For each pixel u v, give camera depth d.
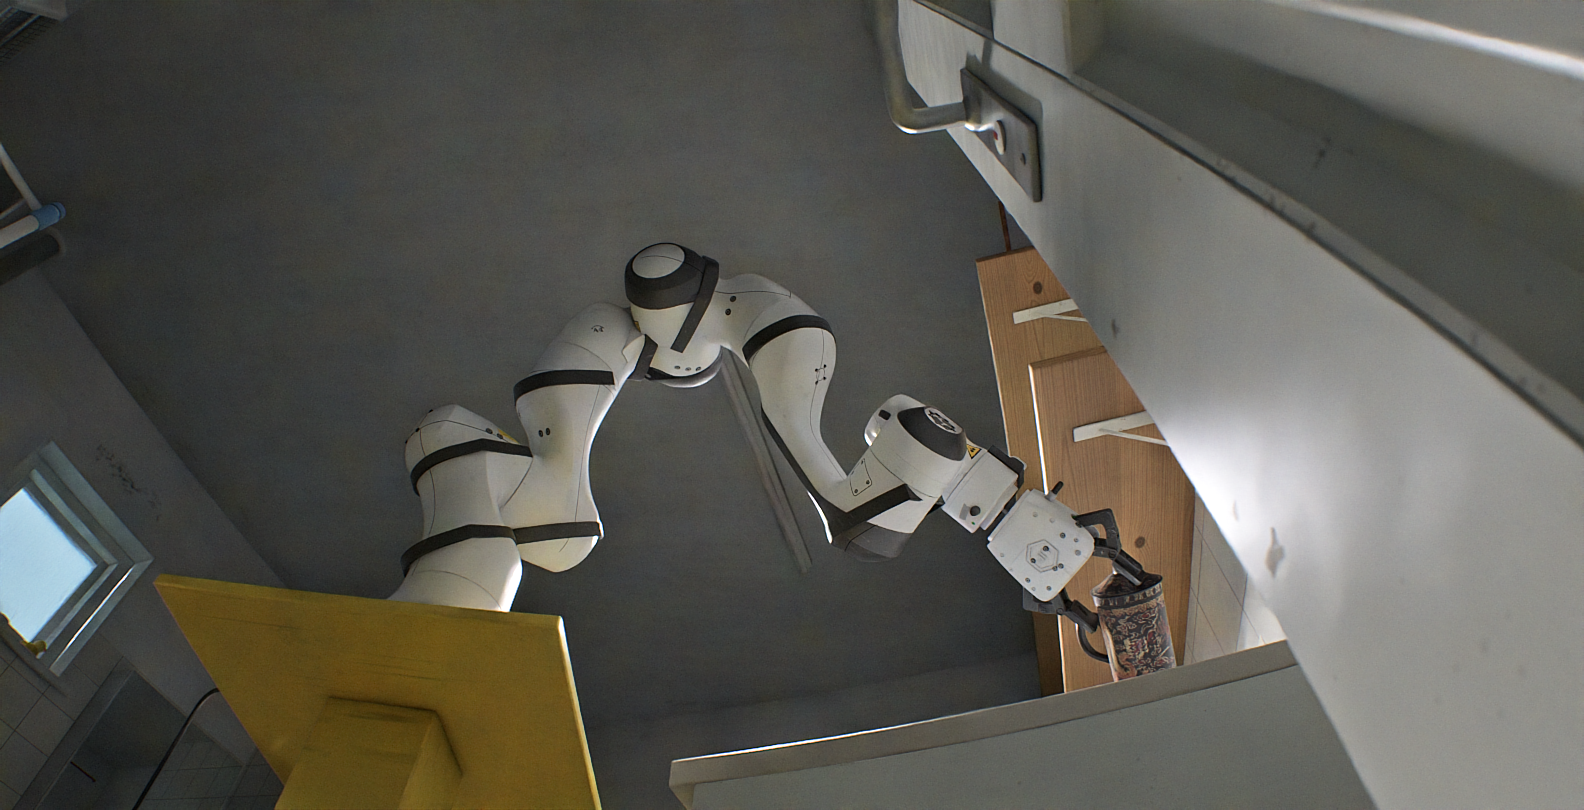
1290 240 0.162
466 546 0.743
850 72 1.993
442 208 2.220
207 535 2.861
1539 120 0.094
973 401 2.600
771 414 0.942
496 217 2.240
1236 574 0.987
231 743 2.709
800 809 0.592
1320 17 0.144
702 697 3.575
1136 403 1.008
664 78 2.007
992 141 0.459
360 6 1.866
